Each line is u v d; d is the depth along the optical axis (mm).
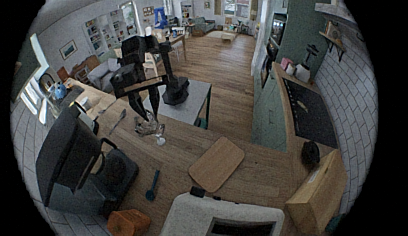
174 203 189
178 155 441
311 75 788
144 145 472
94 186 238
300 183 286
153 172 396
